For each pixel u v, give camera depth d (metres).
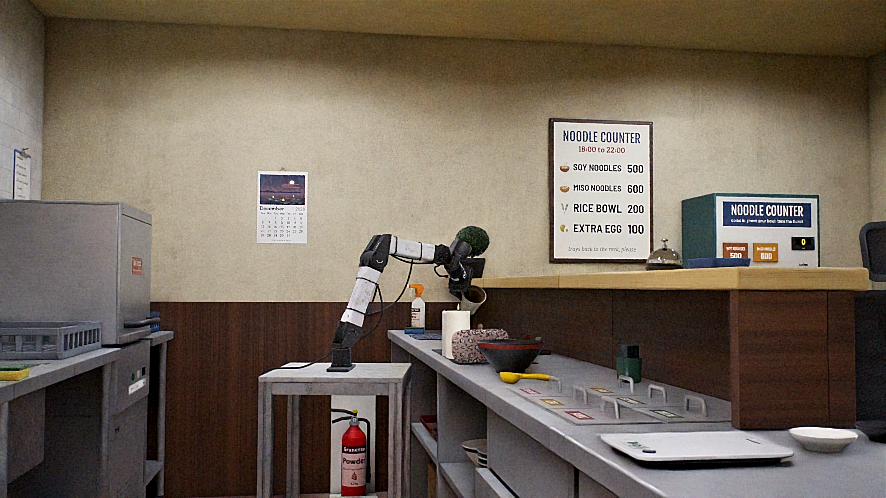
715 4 4.133
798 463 1.147
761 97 4.962
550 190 4.725
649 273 1.793
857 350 2.782
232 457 4.418
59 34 4.380
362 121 4.599
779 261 4.500
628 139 4.807
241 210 4.481
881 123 4.949
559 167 4.738
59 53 4.376
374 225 4.584
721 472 1.089
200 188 4.454
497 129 4.712
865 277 1.454
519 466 1.728
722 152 4.909
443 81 4.677
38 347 2.662
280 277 4.496
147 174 4.416
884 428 1.349
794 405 1.424
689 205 4.744
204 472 4.394
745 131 4.937
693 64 4.906
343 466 4.309
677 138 4.871
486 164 4.693
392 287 4.584
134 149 4.412
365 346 4.548
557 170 4.736
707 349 1.877
